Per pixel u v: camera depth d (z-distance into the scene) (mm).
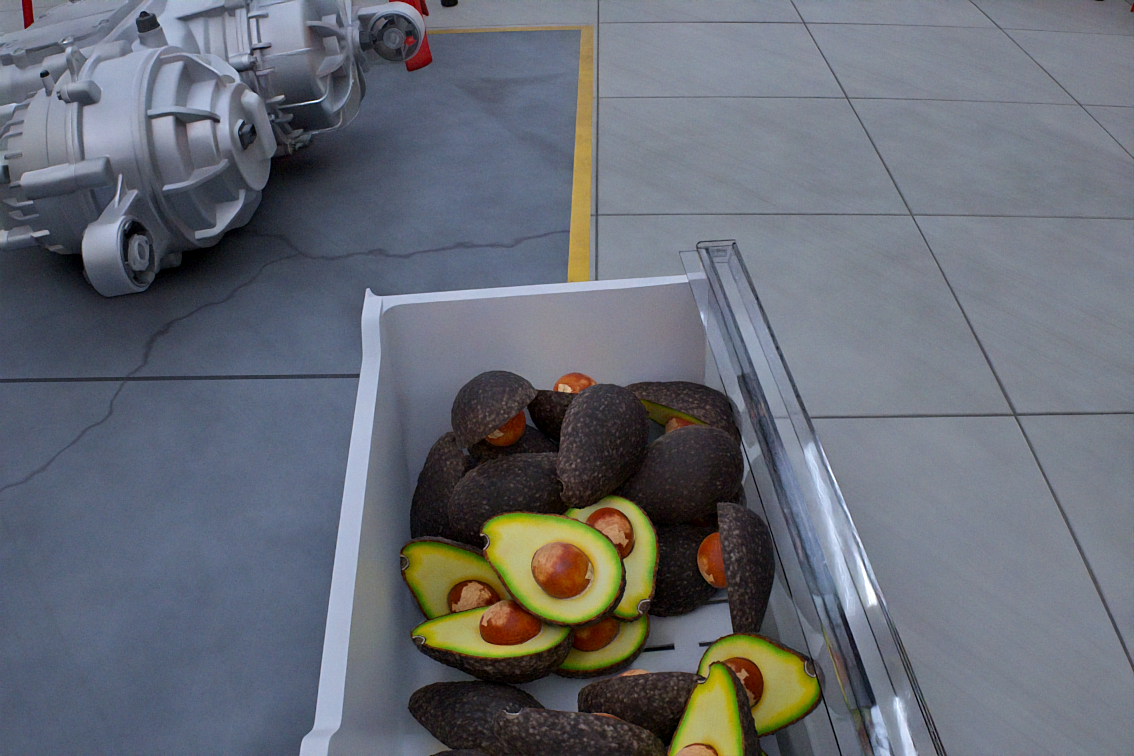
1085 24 1887
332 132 1476
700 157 1365
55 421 935
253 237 1219
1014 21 1887
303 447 896
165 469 876
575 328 748
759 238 1180
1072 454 860
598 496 660
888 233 1186
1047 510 806
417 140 1438
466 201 1275
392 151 1410
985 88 1580
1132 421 893
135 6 1194
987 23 1872
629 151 1385
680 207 1246
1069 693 660
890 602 736
